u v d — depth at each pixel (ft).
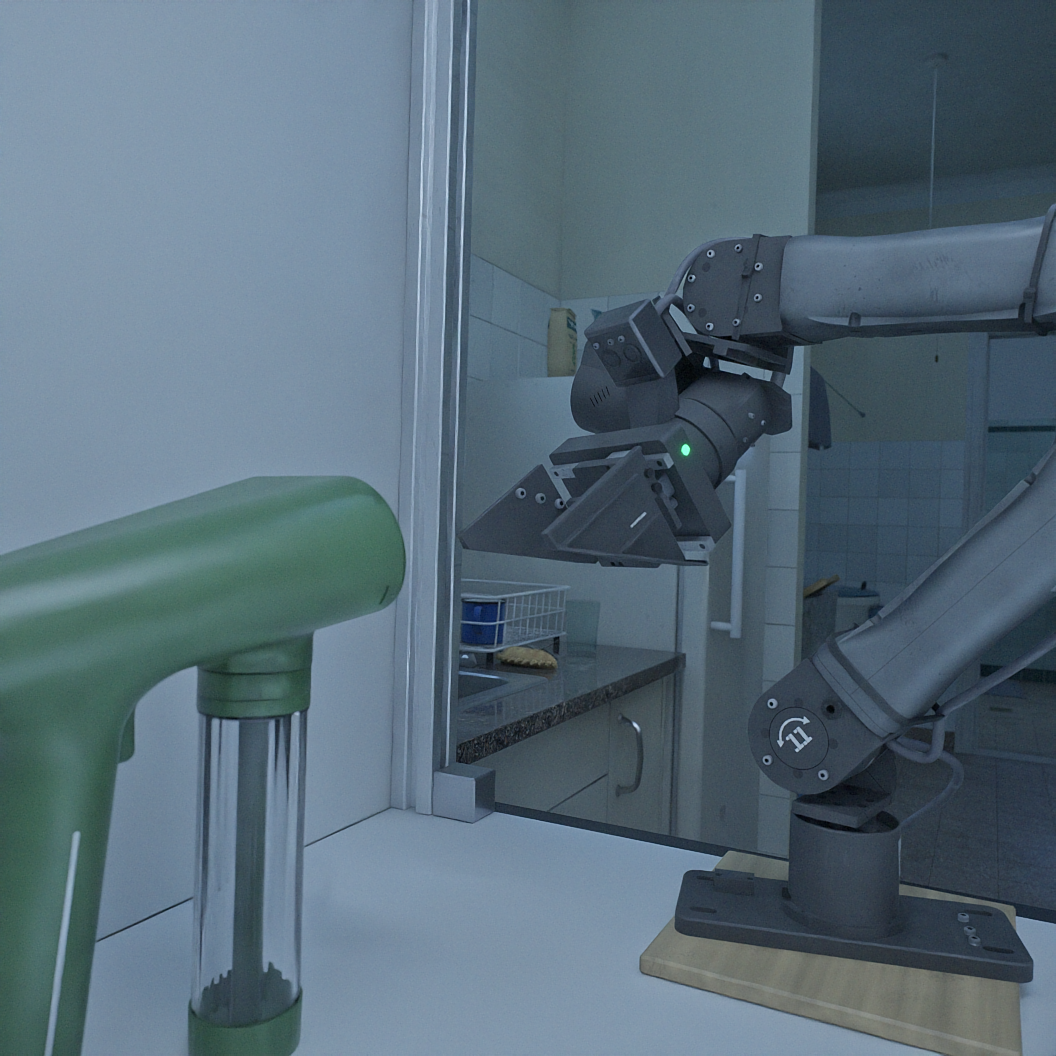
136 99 1.696
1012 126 13.331
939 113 12.983
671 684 6.105
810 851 1.683
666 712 6.117
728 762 6.646
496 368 7.667
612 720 5.175
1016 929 1.839
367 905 1.861
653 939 1.748
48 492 1.562
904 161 14.722
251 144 1.956
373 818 2.391
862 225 16.047
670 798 6.124
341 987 1.538
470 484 6.821
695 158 8.141
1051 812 12.154
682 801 6.063
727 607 6.487
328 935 1.725
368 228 2.323
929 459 15.535
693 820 6.028
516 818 2.424
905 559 15.697
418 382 2.456
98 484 1.649
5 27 1.471
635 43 8.406
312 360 2.150
